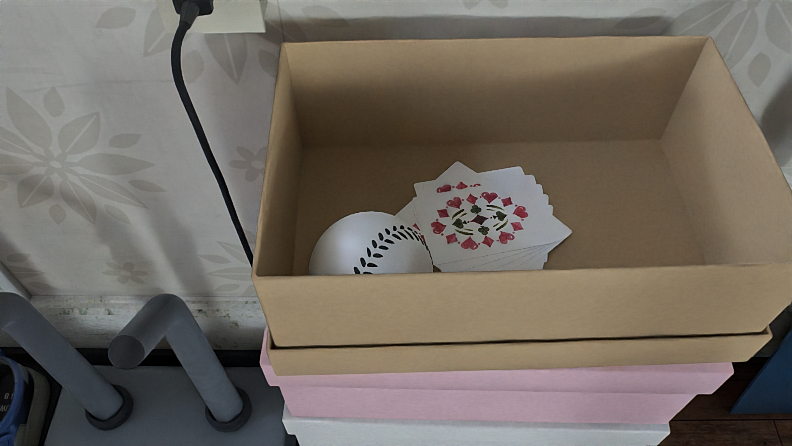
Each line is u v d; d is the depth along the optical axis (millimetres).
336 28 472
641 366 413
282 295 335
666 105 493
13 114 544
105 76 509
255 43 483
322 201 486
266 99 529
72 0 452
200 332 590
